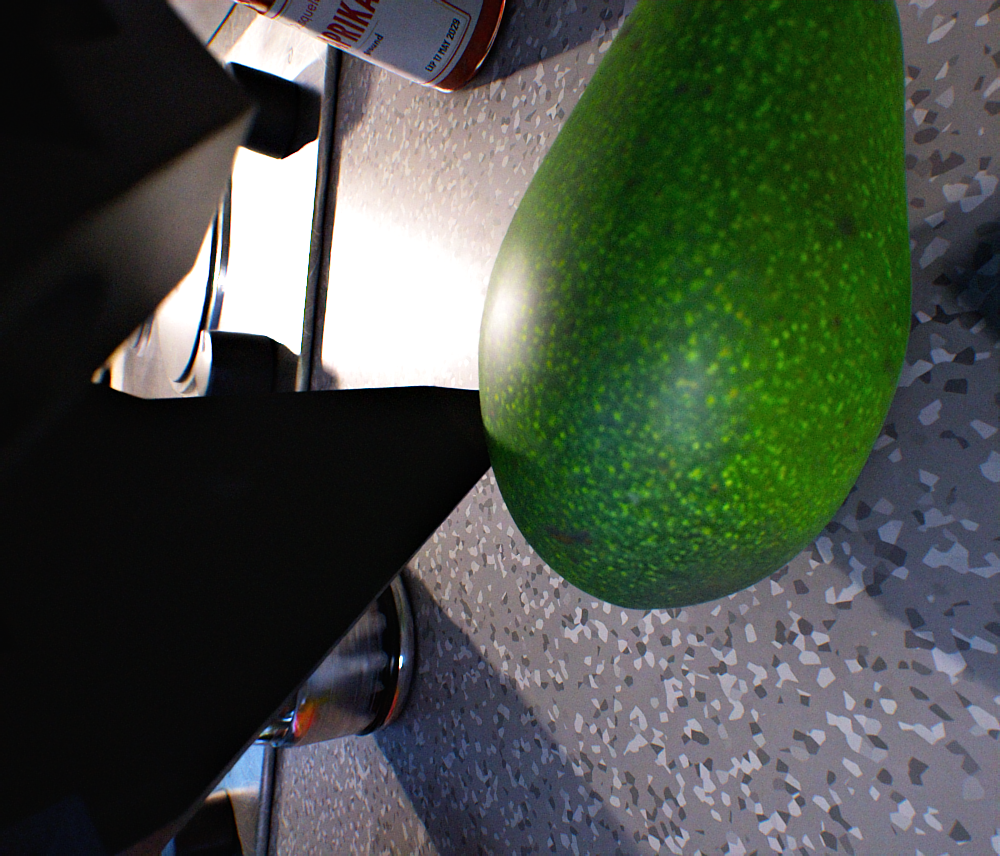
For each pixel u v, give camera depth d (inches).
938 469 3.62
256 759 12.08
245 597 2.76
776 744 4.30
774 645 4.34
